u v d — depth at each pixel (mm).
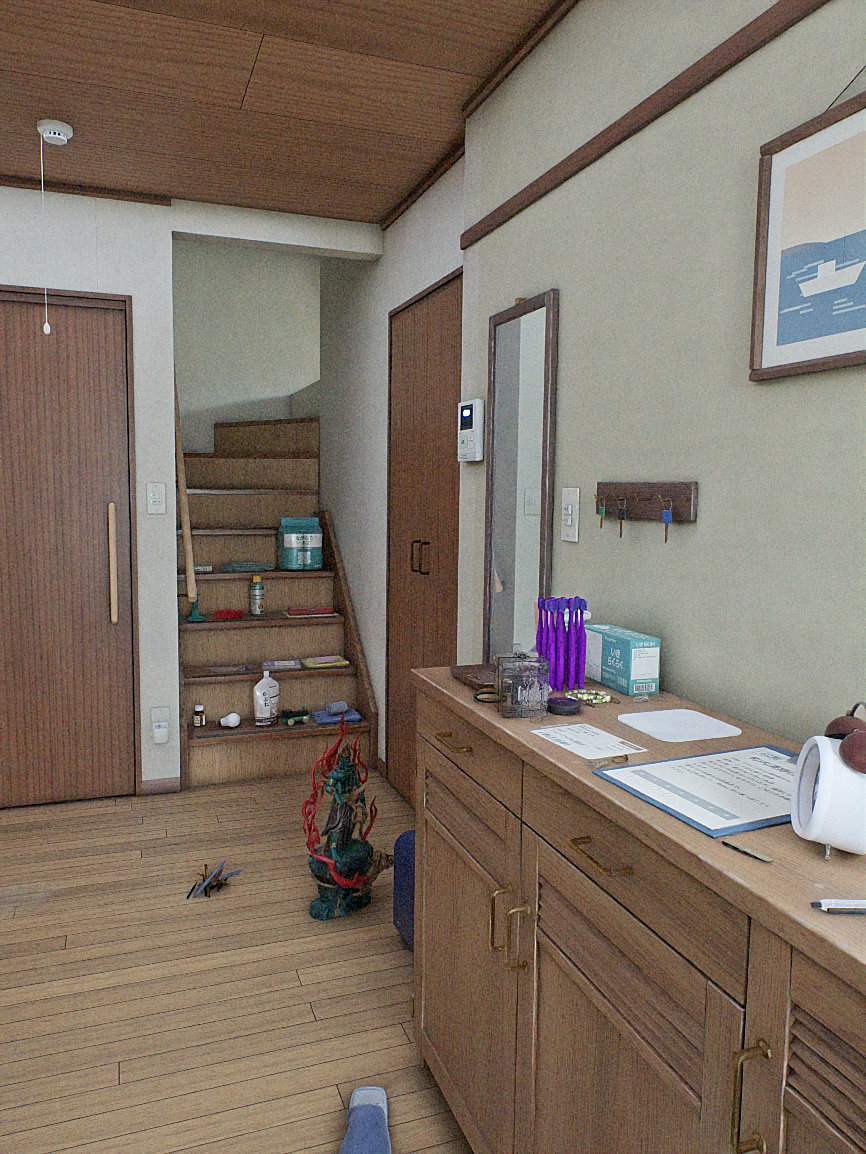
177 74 2262
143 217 3216
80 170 2967
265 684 3692
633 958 1019
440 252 2918
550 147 1980
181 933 2373
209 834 3047
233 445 5247
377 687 3760
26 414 3155
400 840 2355
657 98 1569
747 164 1365
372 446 3756
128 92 2370
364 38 2067
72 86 2338
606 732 1320
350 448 4117
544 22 1956
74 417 3212
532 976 1276
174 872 2745
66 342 3178
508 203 2173
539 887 1259
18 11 1969
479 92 2311
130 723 3388
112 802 3339
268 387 5463
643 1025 1015
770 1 1310
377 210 3353
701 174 1472
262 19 1989
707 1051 890
